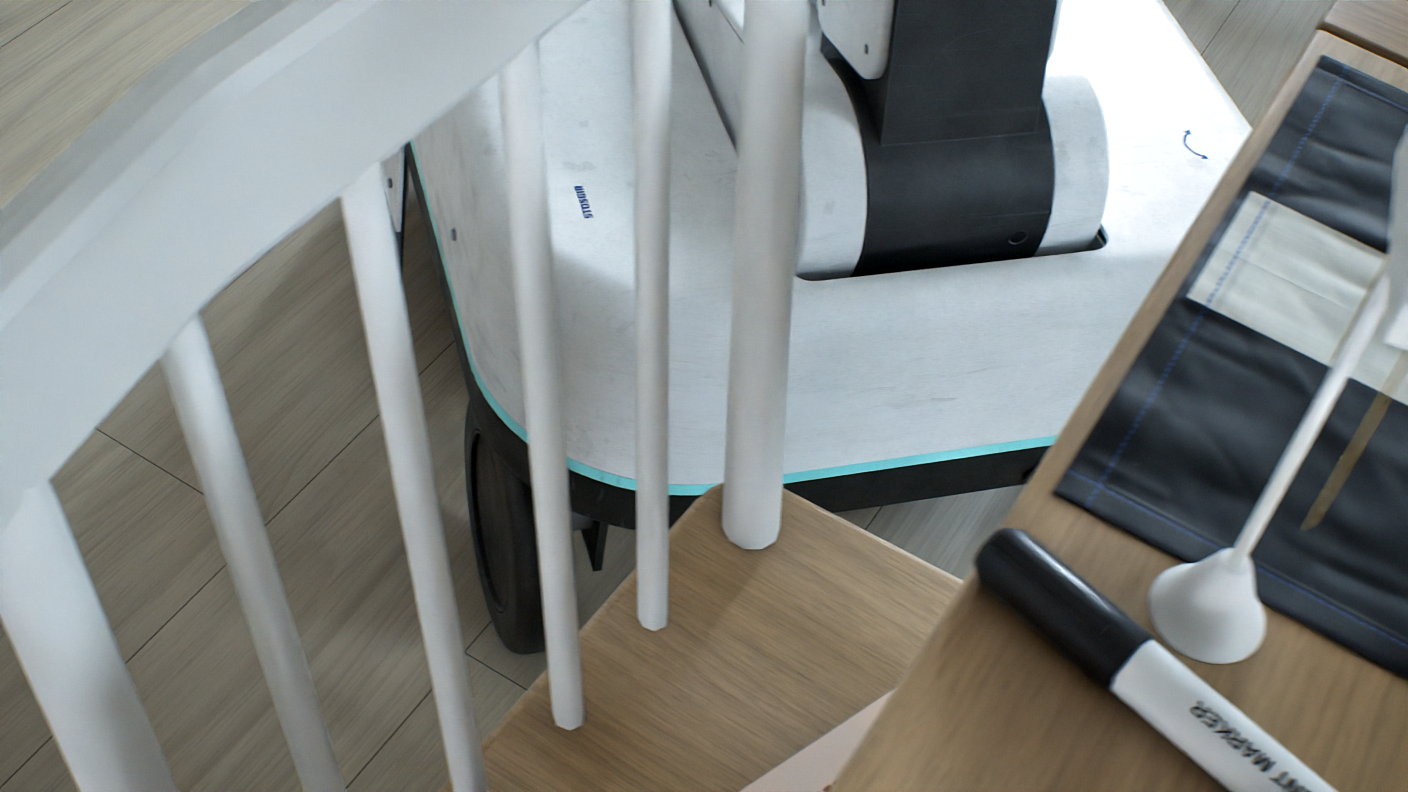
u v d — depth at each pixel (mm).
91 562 1327
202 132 429
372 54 478
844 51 1067
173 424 1420
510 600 1235
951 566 1425
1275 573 473
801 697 784
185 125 423
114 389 436
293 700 572
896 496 1203
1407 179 364
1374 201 580
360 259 527
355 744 1257
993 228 1090
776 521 829
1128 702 435
